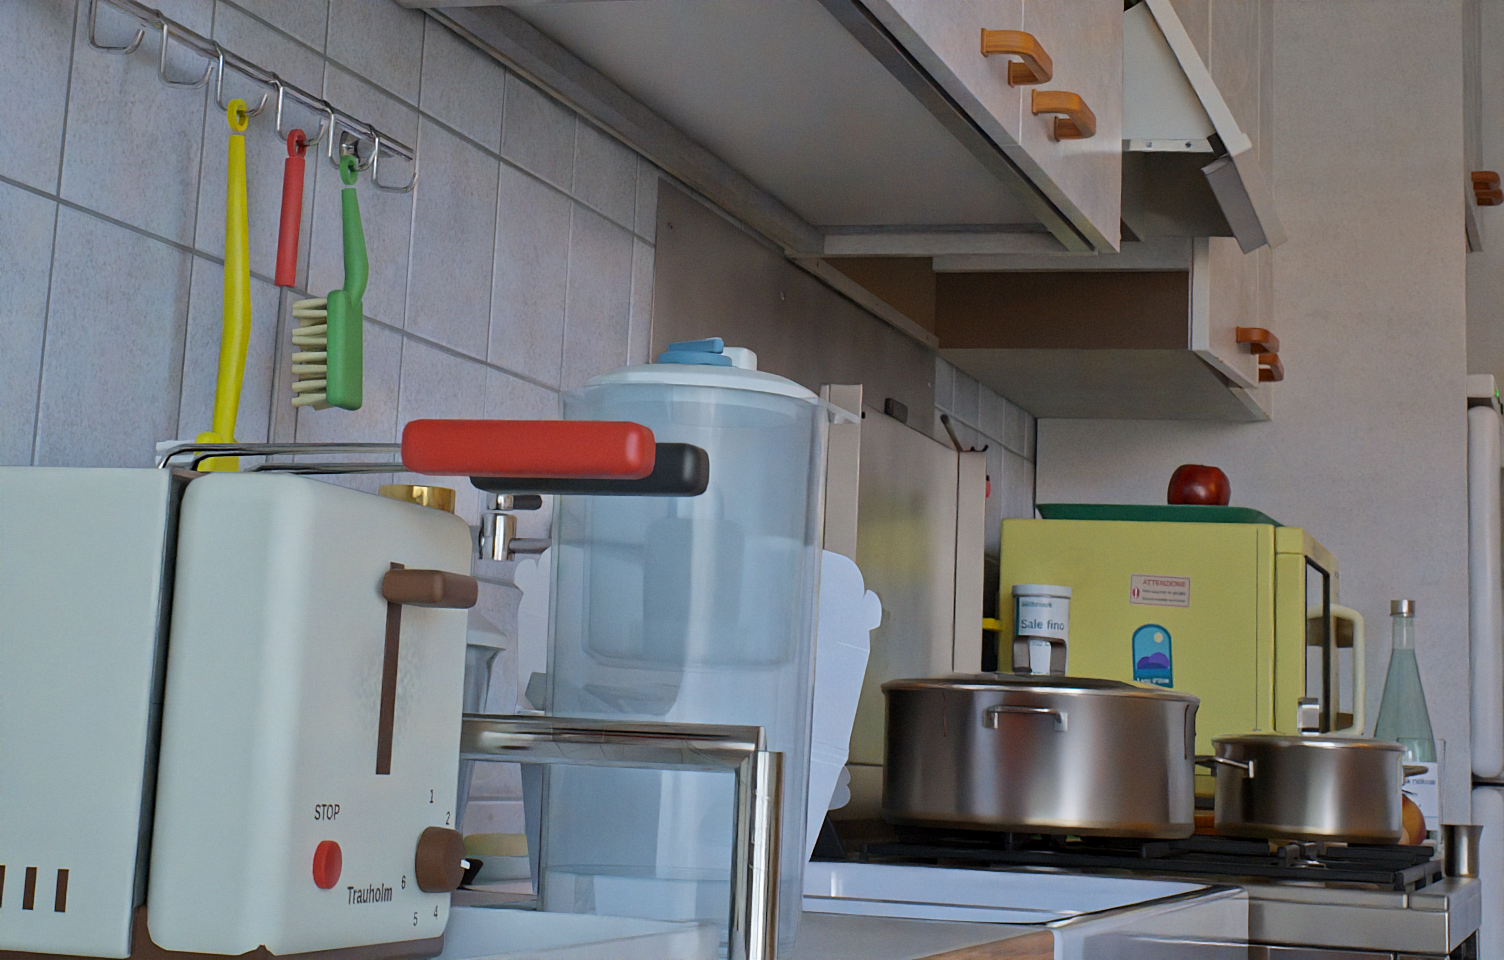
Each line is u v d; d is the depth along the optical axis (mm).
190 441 1503
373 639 1020
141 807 959
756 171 2505
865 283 3033
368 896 1011
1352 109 3913
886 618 2941
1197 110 2729
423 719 1061
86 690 975
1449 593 3735
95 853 961
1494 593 3752
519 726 1108
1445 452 3776
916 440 3084
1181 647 3311
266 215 1704
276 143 1719
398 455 1882
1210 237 3283
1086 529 3373
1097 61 2583
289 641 962
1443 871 3291
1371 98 3908
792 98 2223
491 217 2048
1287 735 2891
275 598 963
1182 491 3488
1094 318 3285
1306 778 2870
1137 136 2739
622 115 2193
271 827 948
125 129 1544
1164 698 2663
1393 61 3911
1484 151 4480
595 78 2136
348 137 1805
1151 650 3320
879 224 2724
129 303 1543
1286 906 2511
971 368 3482
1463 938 2664
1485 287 4434
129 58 1550
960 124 2166
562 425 989
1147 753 2643
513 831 2062
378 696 1023
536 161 2134
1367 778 2878
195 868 949
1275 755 2886
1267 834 2876
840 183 2540
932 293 3332
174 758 960
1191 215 3248
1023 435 3868
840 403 2740
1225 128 2692
